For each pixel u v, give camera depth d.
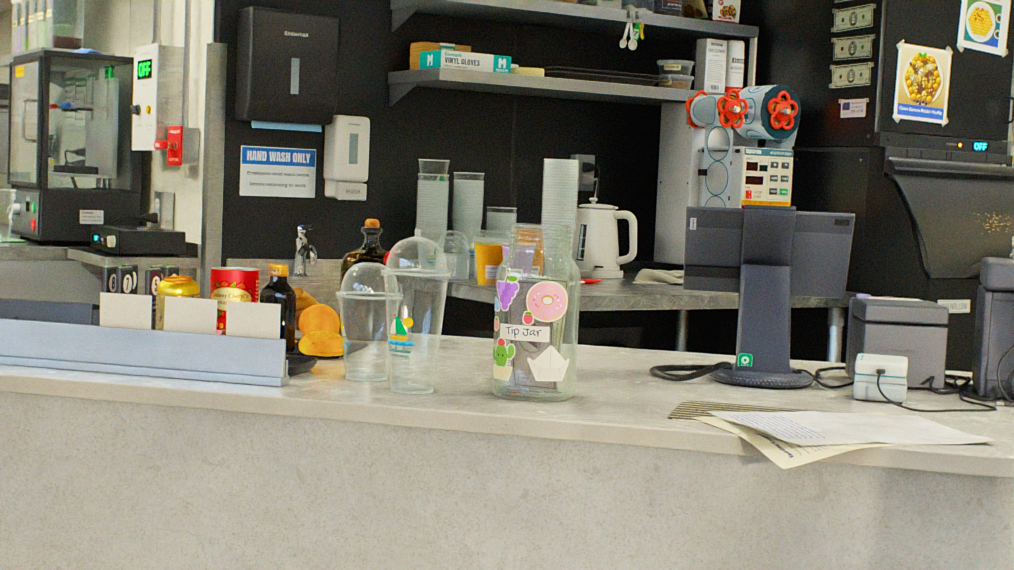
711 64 4.440
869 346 2.149
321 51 3.937
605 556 1.760
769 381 2.088
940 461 1.640
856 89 4.176
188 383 1.907
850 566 1.691
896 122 4.128
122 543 1.915
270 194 4.008
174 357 1.952
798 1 4.384
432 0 3.931
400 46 4.186
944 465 1.640
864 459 1.660
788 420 1.799
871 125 4.125
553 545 1.775
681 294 3.755
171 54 4.044
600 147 4.600
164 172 4.236
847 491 1.687
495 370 1.896
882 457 1.655
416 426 1.787
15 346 2.008
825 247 2.194
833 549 1.695
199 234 3.973
